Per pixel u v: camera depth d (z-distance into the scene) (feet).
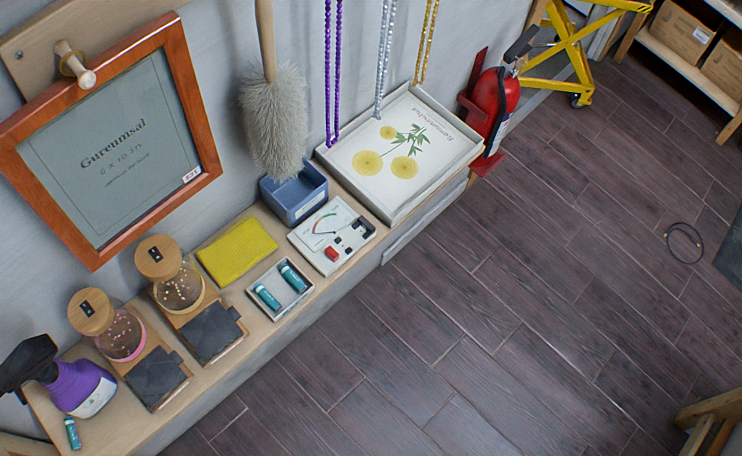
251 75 2.162
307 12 2.149
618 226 6.325
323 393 5.132
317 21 2.241
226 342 2.383
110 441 2.171
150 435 2.217
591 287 5.881
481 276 5.892
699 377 5.319
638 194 6.595
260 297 2.607
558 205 6.430
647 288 5.900
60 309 2.146
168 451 4.685
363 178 2.979
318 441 4.876
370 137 3.125
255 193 2.842
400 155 3.073
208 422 4.883
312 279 2.683
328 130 2.590
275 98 1.974
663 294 5.865
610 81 7.637
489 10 3.503
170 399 2.301
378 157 3.057
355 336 5.463
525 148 6.848
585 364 5.399
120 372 2.261
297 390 5.130
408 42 2.976
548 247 6.122
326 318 5.544
